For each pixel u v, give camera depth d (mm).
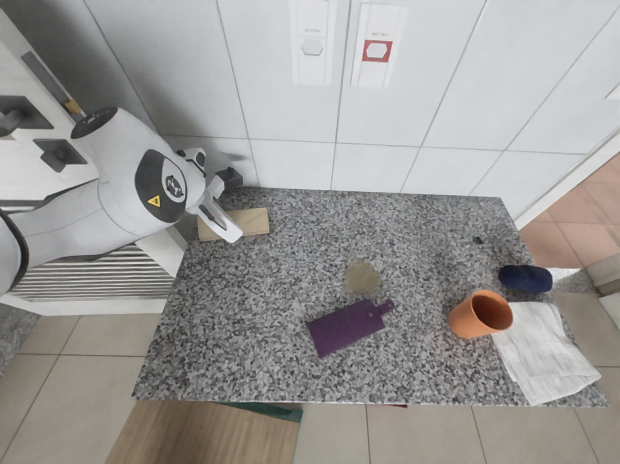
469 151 591
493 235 642
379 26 389
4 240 158
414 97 486
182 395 423
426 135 558
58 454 916
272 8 377
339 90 477
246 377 442
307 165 634
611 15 380
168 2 373
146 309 1152
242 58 434
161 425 551
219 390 430
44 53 432
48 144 402
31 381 1038
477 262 595
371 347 479
